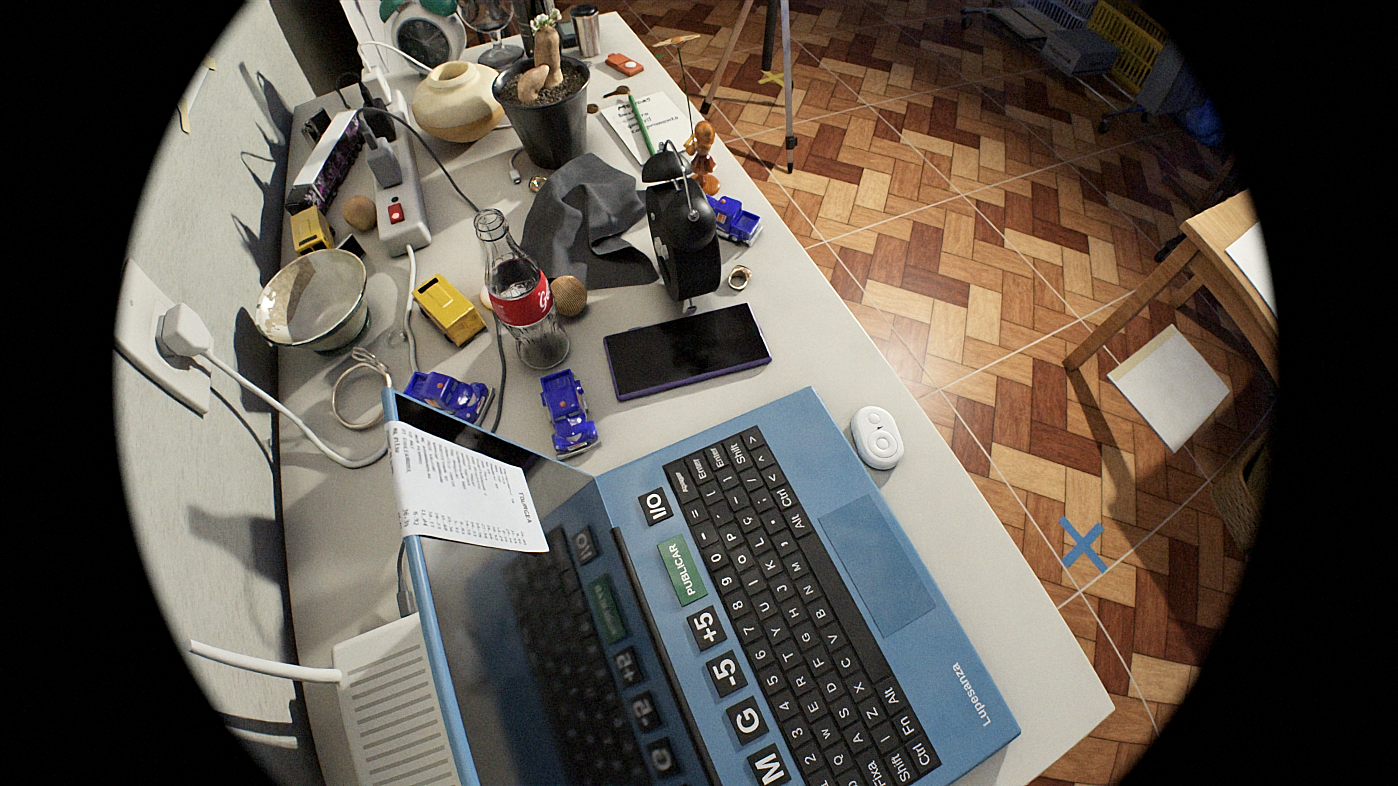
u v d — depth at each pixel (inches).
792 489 16.58
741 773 12.65
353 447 17.90
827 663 13.97
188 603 11.03
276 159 26.05
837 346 20.08
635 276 21.81
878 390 19.09
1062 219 65.99
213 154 19.15
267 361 19.68
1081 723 13.31
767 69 64.35
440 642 7.11
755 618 14.64
